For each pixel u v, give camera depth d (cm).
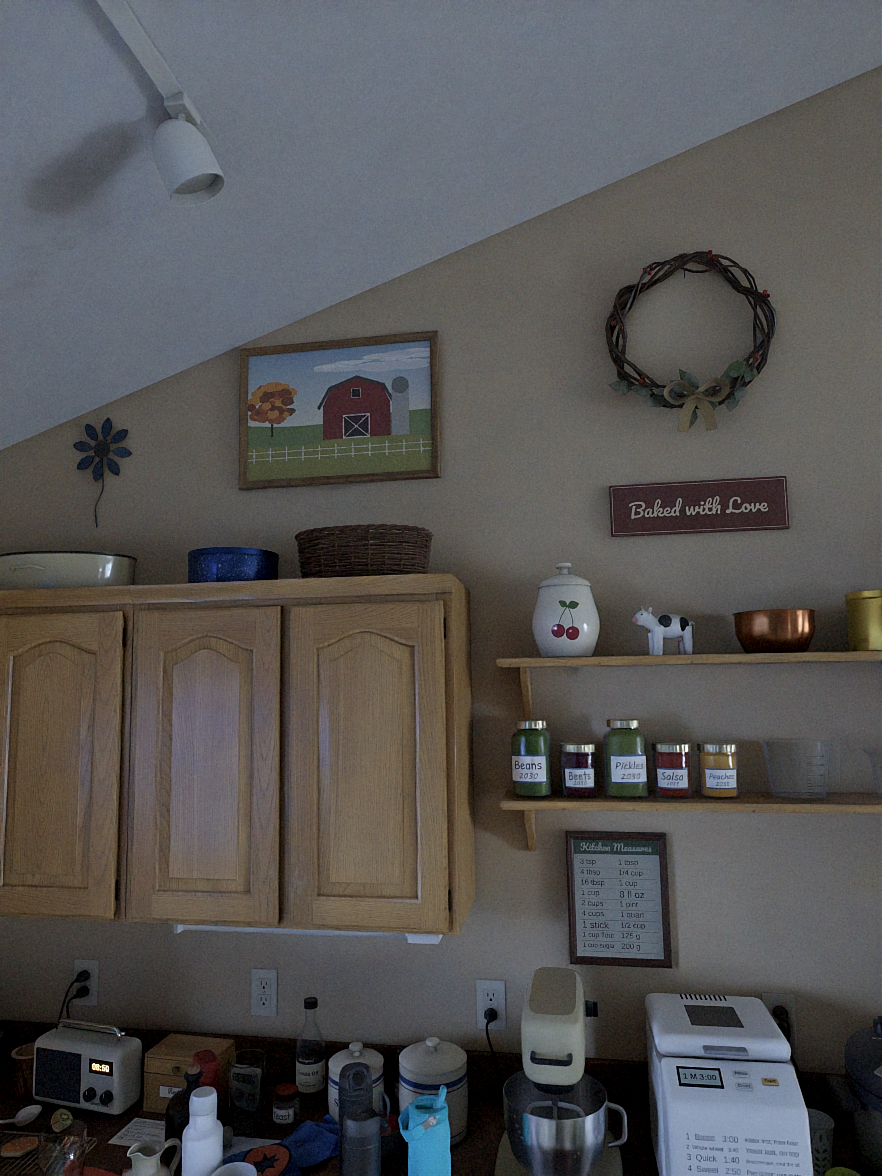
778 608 188.6
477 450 205.8
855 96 198.8
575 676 195.1
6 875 181.2
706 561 192.7
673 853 186.7
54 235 159.1
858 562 186.6
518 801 175.8
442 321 211.4
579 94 171.8
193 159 133.0
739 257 199.4
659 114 187.4
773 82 190.5
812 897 180.5
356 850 167.1
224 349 220.3
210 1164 143.2
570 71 164.4
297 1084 184.3
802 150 199.6
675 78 177.3
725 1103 140.0
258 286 198.1
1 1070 203.4
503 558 201.5
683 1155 138.9
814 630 174.0
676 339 199.9
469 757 189.7
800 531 189.7
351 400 212.2
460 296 211.2
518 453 203.8
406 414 209.0
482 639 200.1
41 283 170.8
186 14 124.6
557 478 201.3
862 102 198.3
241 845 172.0
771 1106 138.8
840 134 198.4
